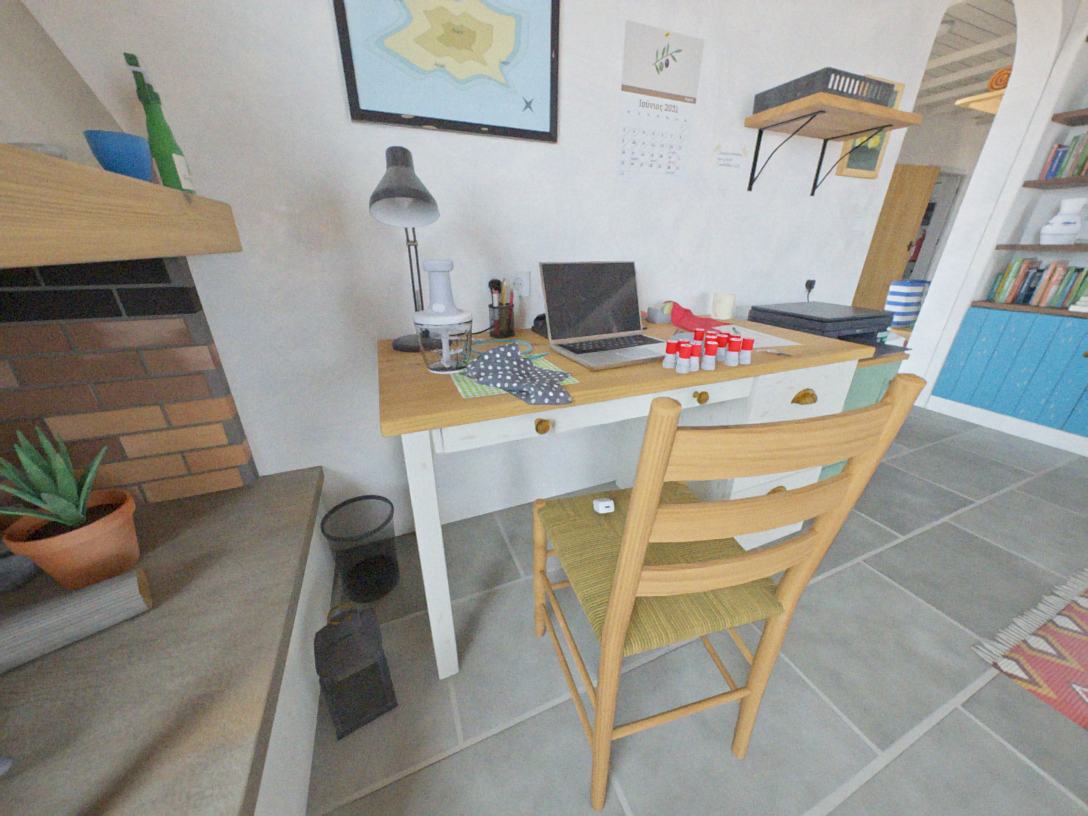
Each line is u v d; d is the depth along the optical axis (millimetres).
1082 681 958
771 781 779
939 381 2480
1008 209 2114
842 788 771
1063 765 806
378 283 1098
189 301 910
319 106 913
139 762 519
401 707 900
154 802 482
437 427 663
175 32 787
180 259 888
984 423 2322
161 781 501
